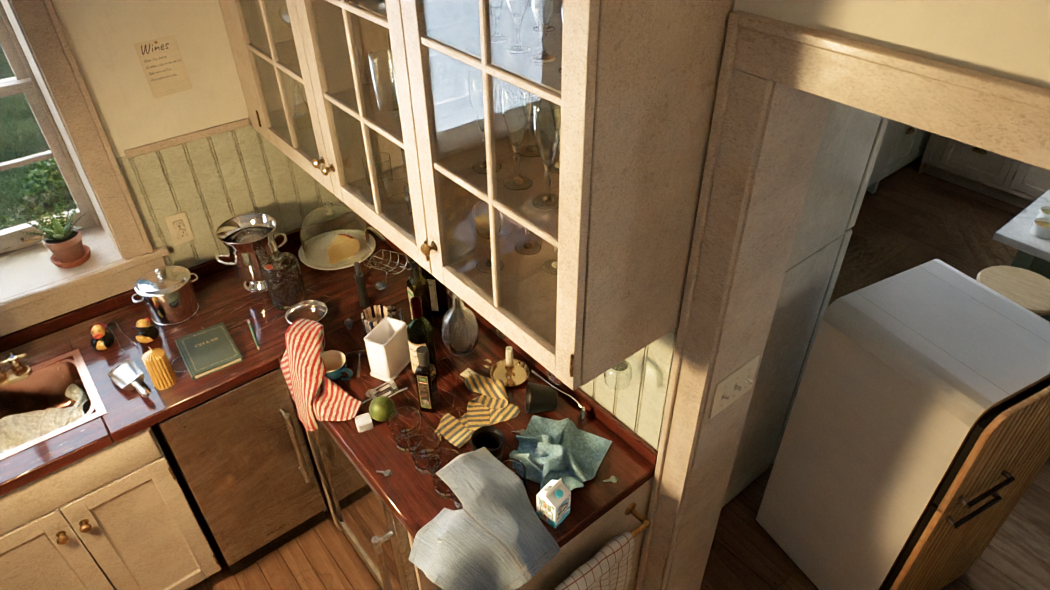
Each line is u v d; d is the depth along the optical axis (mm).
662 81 1090
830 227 2091
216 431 2158
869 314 2020
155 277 2234
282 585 2526
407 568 1990
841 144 1865
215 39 2183
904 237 4381
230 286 2464
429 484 1776
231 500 2333
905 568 2090
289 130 2094
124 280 2339
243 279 2386
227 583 2533
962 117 907
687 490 1772
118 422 1951
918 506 1975
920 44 927
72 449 1874
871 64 971
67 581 2084
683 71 1112
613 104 1041
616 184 1138
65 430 1924
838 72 1013
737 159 1217
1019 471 2065
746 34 1106
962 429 1772
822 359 2147
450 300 2393
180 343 2192
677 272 1408
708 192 1291
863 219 4558
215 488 2264
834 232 2131
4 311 2133
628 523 1892
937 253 4235
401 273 2523
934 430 1850
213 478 2239
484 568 1534
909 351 1897
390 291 2436
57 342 2226
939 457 1861
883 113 985
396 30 1346
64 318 2269
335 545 2656
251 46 2071
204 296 2418
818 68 1035
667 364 1631
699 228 1340
